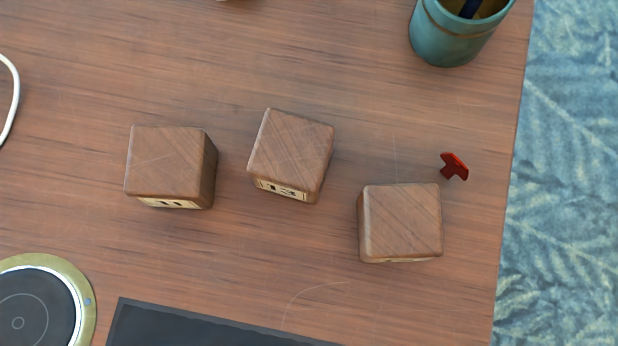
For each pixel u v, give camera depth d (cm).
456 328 51.4
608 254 141.6
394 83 56.2
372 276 52.4
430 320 51.5
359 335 51.3
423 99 55.8
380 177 54.2
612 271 140.8
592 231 142.8
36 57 56.9
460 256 52.7
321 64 56.6
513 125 55.2
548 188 145.0
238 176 54.4
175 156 47.4
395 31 57.3
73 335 50.7
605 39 153.0
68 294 51.0
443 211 53.5
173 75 56.5
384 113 55.6
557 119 148.7
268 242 53.0
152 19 57.7
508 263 141.3
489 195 53.8
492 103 55.7
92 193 54.1
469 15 51.5
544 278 140.5
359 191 54.0
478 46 52.5
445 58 54.1
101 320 51.8
